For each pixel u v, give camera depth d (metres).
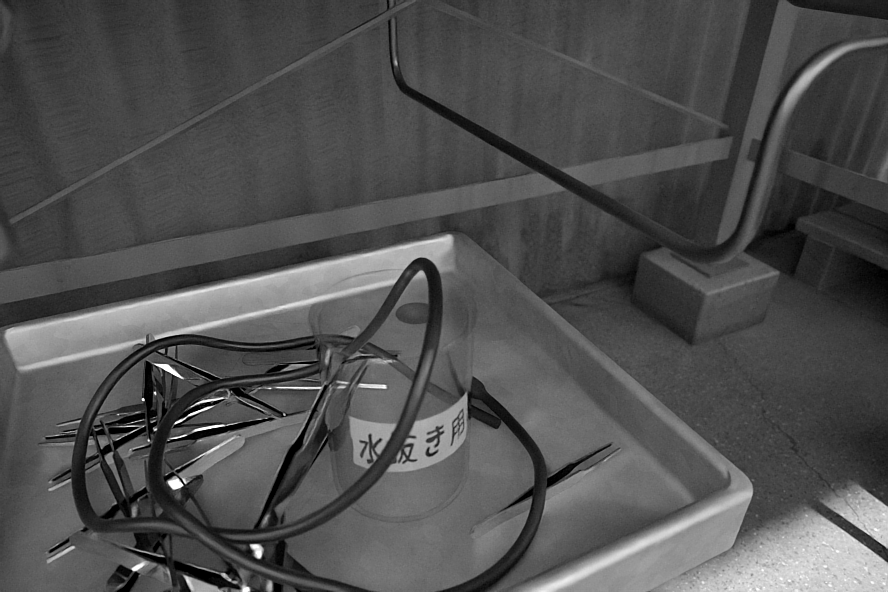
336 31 0.687
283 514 0.357
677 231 1.090
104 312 0.487
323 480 0.389
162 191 0.686
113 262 0.562
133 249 0.565
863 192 0.714
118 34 0.597
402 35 0.713
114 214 0.681
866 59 1.098
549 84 0.823
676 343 0.929
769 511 0.670
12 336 0.465
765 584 0.598
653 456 0.399
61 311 0.697
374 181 0.781
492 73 0.790
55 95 0.596
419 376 0.288
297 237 0.629
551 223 0.962
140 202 0.672
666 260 0.951
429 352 0.291
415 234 0.846
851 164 1.228
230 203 0.728
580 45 0.823
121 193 0.670
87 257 0.551
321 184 0.752
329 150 0.746
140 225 0.687
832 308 1.009
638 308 1.010
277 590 0.312
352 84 0.715
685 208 1.066
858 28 1.044
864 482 0.704
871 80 1.113
